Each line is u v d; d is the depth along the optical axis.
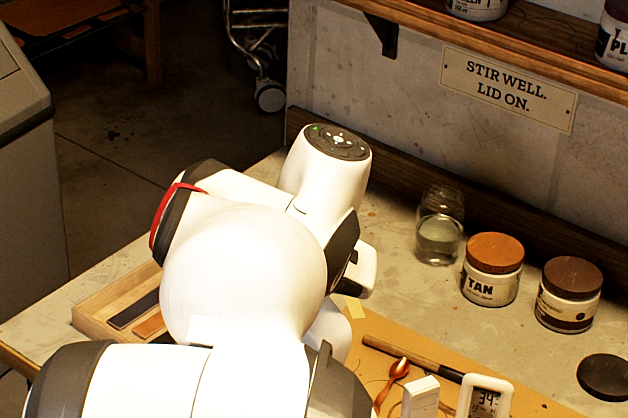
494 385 1.276
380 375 1.426
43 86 2.390
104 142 3.471
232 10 3.541
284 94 3.623
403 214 1.725
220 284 0.681
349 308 1.532
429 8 1.454
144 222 3.132
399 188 1.763
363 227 1.692
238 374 0.644
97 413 0.630
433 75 1.650
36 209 2.487
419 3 1.466
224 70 3.897
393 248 1.652
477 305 1.551
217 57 3.976
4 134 2.305
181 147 3.467
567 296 1.472
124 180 3.301
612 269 1.575
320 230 1.010
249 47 3.842
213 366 0.648
